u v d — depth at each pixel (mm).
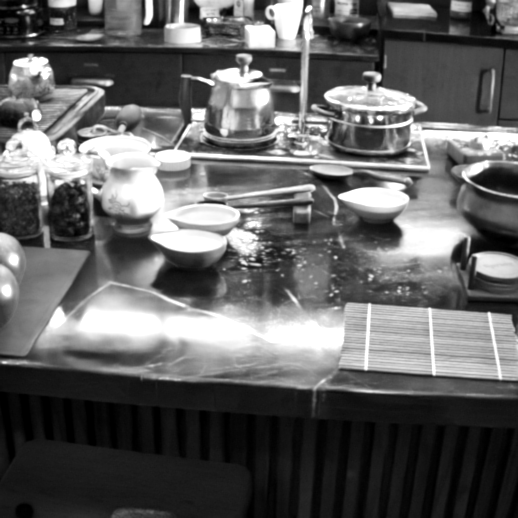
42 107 1656
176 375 939
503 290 1103
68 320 1038
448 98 2759
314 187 1446
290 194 1416
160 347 989
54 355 967
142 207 1239
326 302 1093
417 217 1343
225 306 1079
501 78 2733
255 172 1504
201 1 3065
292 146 1602
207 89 2764
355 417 934
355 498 1422
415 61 2721
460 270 1163
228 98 1561
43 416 1414
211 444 1402
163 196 1275
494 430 1344
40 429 1424
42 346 983
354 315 1059
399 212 1304
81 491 1184
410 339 1012
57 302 1070
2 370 953
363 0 3147
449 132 1746
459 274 1158
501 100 2743
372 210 1292
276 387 928
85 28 2981
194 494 1189
